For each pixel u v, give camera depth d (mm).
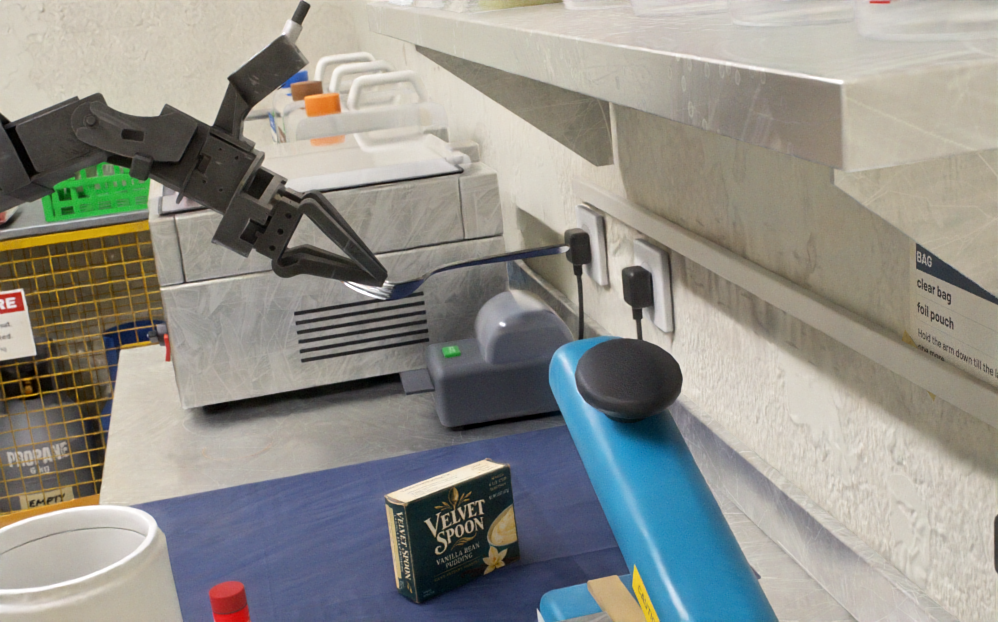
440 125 1901
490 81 1425
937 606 910
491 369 1486
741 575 754
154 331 1688
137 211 3127
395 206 1628
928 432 901
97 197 3125
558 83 743
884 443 966
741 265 1143
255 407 1657
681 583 749
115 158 914
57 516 593
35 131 859
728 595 740
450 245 1657
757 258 1140
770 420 1169
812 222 1024
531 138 1851
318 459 1463
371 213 1623
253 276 1607
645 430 842
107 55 3408
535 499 1298
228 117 893
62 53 3381
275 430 1568
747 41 573
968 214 530
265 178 965
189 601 1163
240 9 3458
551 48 745
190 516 1344
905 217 523
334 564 1204
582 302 1625
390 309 1656
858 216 949
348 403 1635
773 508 1146
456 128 2378
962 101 431
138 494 1418
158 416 1661
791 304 1054
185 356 1610
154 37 3424
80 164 875
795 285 1061
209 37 3456
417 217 1638
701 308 1295
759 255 1135
